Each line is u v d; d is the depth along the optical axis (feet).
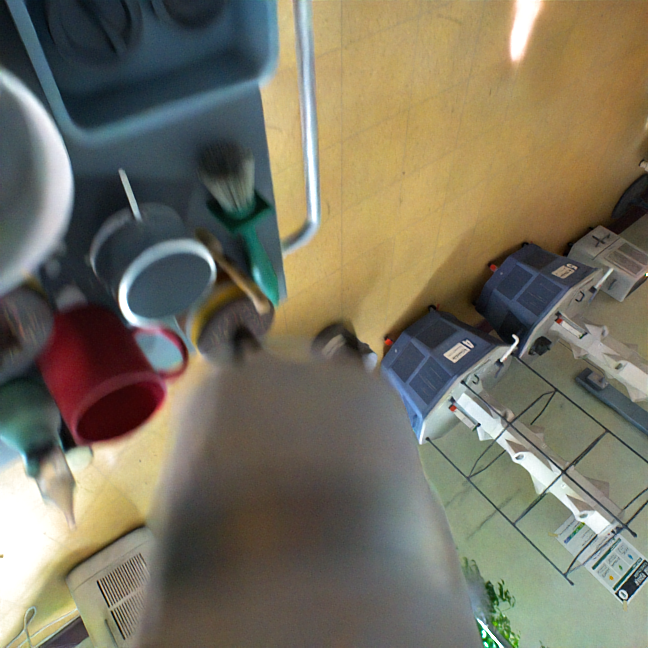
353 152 5.855
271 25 1.161
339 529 0.332
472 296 11.189
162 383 1.433
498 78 6.719
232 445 0.430
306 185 1.852
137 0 1.035
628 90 9.532
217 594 0.310
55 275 1.387
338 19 4.618
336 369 0.506
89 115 1.092
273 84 4.618
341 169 5.909
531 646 8.590
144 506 7.955
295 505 0.342
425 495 0.395
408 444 0.487
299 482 0.355
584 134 9.532
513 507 9.979
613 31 7.824
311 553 0.318
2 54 1.008
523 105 7.533
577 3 6.775
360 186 6.325
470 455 10.648
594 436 10.806
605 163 11.182
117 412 1.540
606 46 7.979
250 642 0.284
